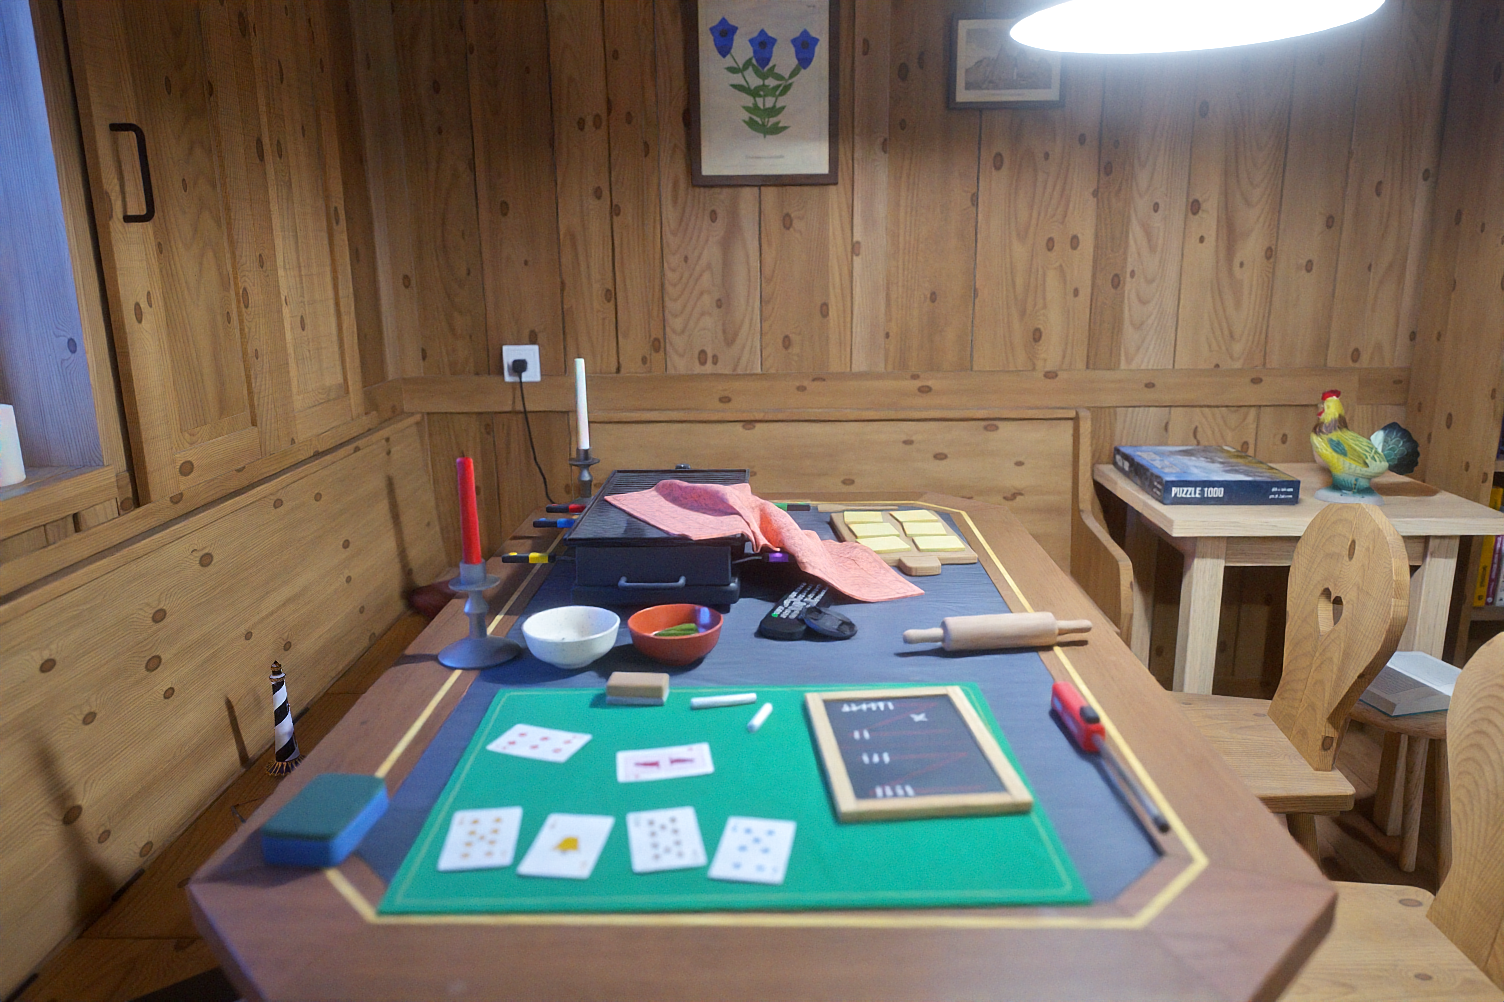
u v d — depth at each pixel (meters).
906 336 2.482
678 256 2.453
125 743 1.371
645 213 2.423
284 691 1.591
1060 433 2.483
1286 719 1.695
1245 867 0.817
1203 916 0.759
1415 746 1.979
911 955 0.721
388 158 2.409
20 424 1.405
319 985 0.700
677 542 1.370
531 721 1.079
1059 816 0.895
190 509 1.538
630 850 0.845
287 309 1.893
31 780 1.206
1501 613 2.280
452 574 2.574
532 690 1.154
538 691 1.152
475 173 2.433
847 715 1.067
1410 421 2.456
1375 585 1.494
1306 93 2.329
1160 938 0.736
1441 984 1.124
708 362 2.510
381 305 2.409
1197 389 2.479
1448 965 1.153
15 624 1.216
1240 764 1.600
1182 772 0.964
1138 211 2.398
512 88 2.374
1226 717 1.758
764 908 0.772
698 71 2.322
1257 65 2.319
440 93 2.381
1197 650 2.120
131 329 1.431
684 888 0.794
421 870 0.822
